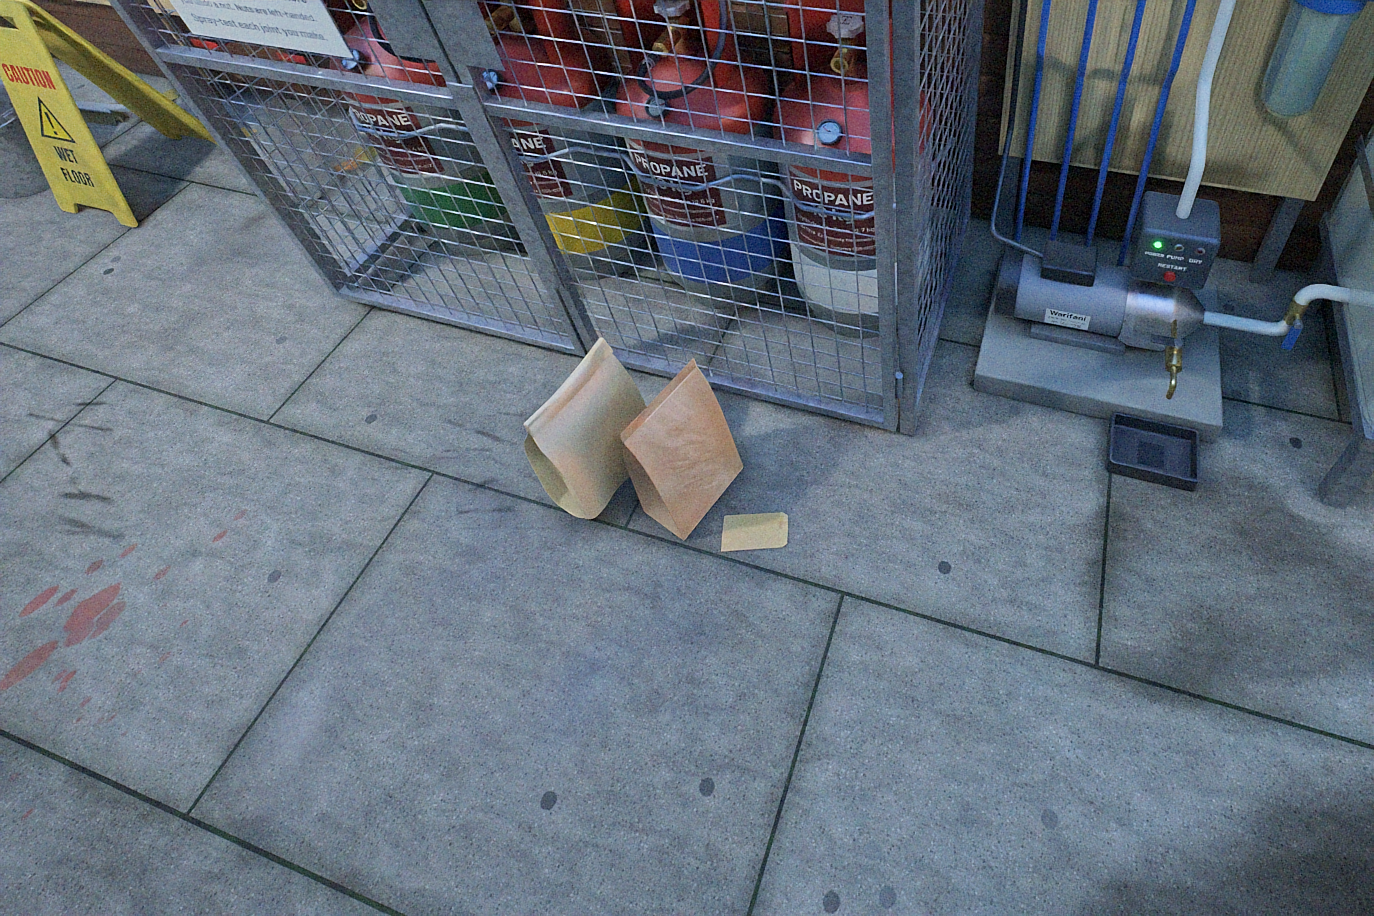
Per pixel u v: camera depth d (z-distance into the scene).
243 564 1.536
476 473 1.655
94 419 1.794
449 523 1.578
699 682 1.351
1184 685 1.315
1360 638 1.354
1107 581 1.441
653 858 1.182
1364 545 1.466
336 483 1.652
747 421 1.716
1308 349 1.784
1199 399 1.626
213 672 1.397
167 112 2.371
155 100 2.314
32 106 2.140
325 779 1.273
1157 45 1.568
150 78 2.835
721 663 1.371
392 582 1.498
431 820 1.228
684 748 1.282
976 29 1.671
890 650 1.374
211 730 1.331
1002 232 2.057
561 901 1.151
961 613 1.413
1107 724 1.280
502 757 1.285
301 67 1.409
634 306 1.967
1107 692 1.313
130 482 1.675
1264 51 1.514
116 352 1.932
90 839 1.229
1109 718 1.286
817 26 1.539
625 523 1.562
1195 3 1.435
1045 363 1.707
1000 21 1.711
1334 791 1.203
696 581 1.475
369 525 1.582
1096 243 2.050
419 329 1.944
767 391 1.682
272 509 1.616
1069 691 1.317
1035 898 1.130
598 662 1.381
